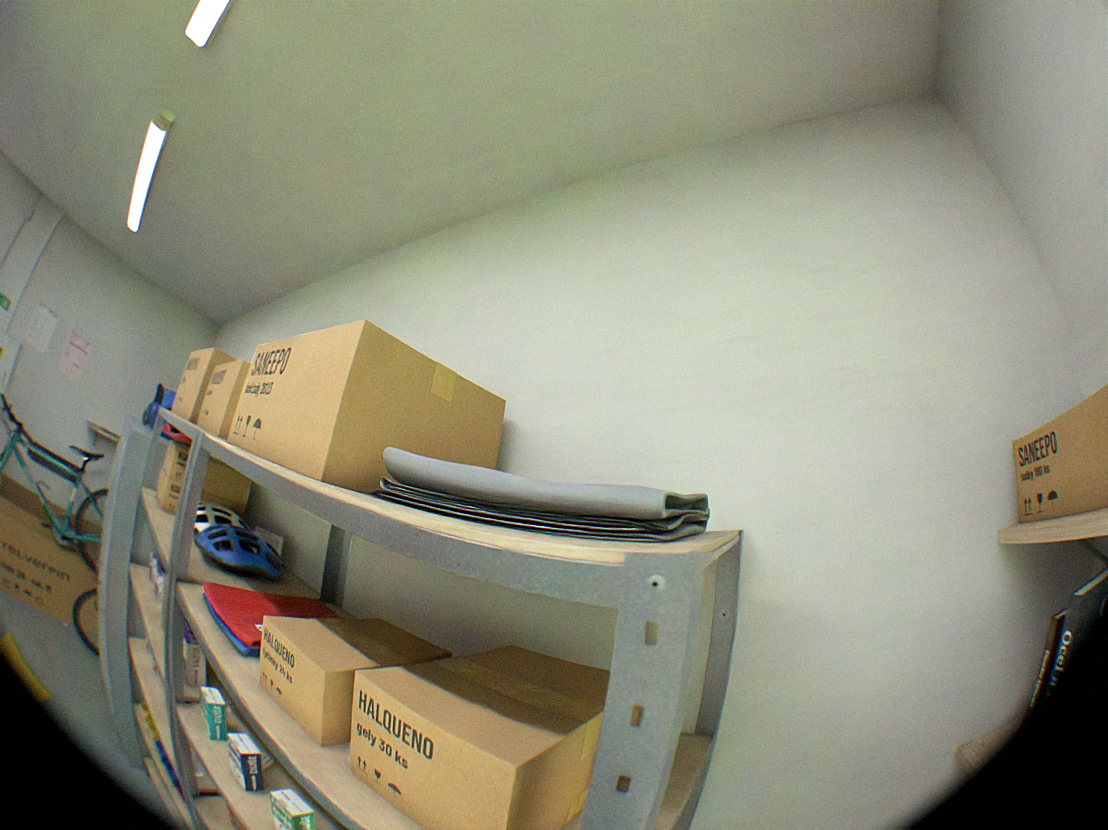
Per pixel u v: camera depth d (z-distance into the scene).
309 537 0.894
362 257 1.482
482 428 0.670
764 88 0.716
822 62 0.621
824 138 0.702
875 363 0.467
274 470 0.380
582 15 0.660
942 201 0.485
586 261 0.890
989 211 0.410
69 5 0.379
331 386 0.474
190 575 0.477
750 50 0.651
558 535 0.286
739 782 0.206
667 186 0.876
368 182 1.123
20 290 1.012
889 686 0.195
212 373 0.981
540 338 0.847
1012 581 0.151
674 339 0.686
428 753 0.164
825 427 0.472
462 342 0.965
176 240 1.540
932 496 0.319
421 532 0.241
